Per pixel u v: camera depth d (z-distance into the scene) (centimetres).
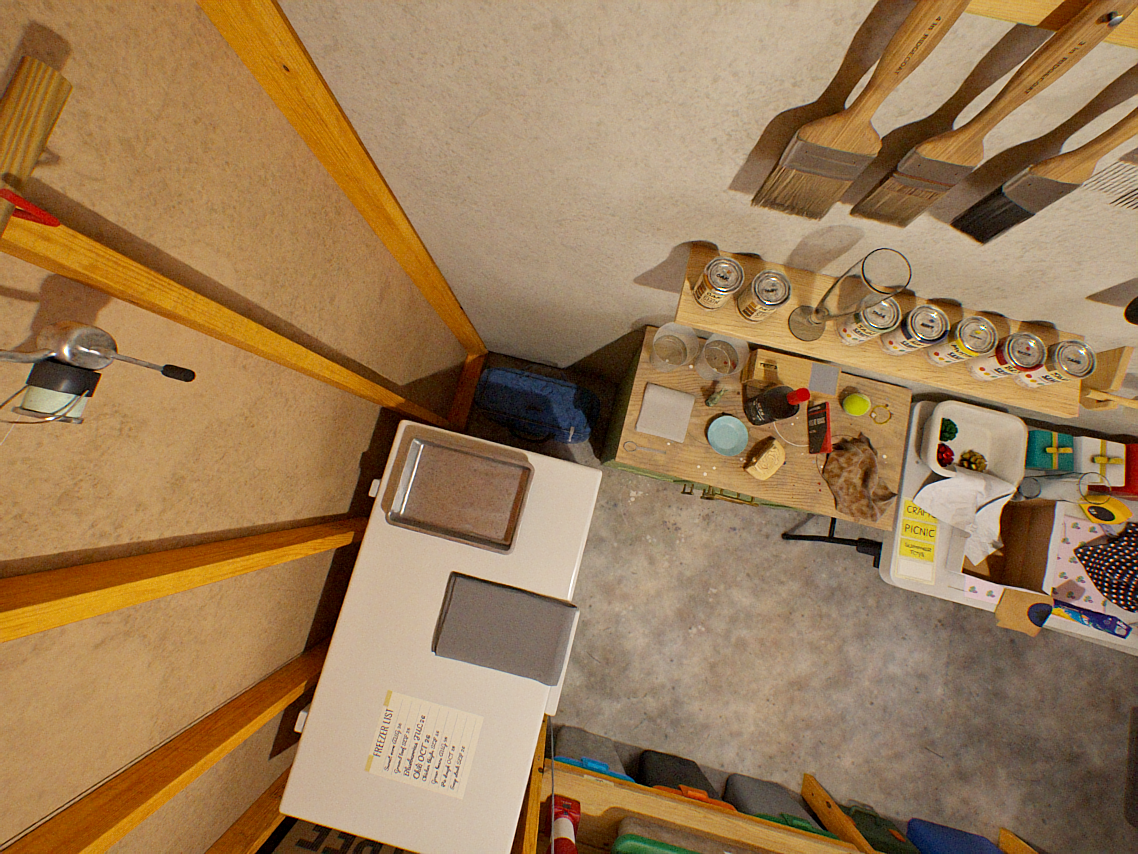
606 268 96.9
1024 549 108.5
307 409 91.7
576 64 51.5
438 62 56.0
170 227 55.3
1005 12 35.8
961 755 173.7
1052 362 69.8
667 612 181.2
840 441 114.9
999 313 77.3
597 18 45.9
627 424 115.5
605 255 91.6
